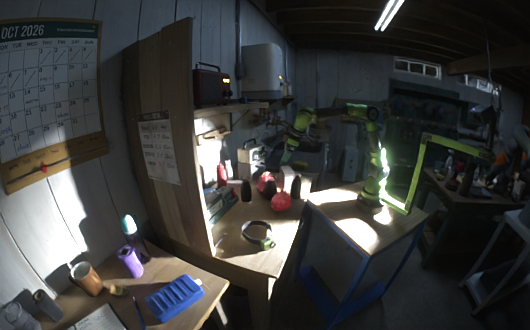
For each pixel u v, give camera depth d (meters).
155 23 0.571
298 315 1.020
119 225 0.554
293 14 1.844
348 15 1.626
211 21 0.898
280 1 1.510
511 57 0.557
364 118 0.741
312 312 1.031
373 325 0.818
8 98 0.149
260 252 0.630
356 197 1.020
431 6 0.941
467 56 1.489
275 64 1.255
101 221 0.481
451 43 1.413
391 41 2.087
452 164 1.173
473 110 0.343
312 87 3.160
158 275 0.469
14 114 0.177
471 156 1.911
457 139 2.236
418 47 1.930
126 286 0.396
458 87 2.050
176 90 0.439
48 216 0.292
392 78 2.576
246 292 0.998
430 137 0.559
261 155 1.256
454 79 2.044
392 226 0.729
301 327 0.921
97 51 0.383
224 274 0.633
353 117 2.963
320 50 2.887
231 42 1.141
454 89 2.103
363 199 0.907
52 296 0.226
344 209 0.913
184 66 0.409
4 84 0.126
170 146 0.500
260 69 1.263
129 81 0.501
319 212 0.942
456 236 1.150
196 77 0.612
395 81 2.557
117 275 0.425
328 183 3.102
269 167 1.396
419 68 12.115
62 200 0.345
